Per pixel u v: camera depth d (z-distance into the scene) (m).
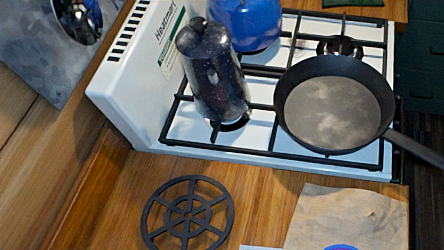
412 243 1.536
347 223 0.599
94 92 0.539
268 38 0.765
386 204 0.622
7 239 0.470
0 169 0.447
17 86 0.456
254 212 0.636
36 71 0.466
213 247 0.582
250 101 0.704
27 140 0.479
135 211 0.631
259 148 0.709
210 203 0.619
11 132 0.455
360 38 0.871
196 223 0.605
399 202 0.642
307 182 0.668
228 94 0.627
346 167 0.694
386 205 0.621
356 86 0.732
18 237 0.486
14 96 0.453
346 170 0.677
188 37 0.547
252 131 0.729
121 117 0.591
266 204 0.644
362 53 0.843
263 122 0.740
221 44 0.549
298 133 0.672
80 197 0.566
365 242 0.600
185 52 0.541
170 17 0.700
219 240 0.588
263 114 0.750
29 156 0.485
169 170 0.672
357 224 0.597
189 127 0.729
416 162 1.733
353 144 0.663
